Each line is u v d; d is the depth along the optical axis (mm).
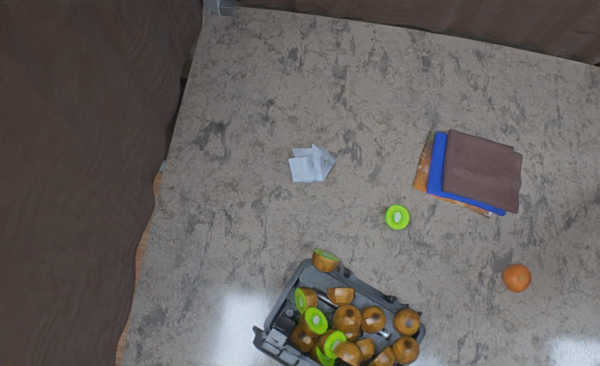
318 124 1102
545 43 1158
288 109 1112
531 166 1085
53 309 644
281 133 1093
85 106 688
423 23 1179
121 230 898
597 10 990
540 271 1009
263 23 1186
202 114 1104
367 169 1072
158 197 1040
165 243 1009
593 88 1159
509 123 1118
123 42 776
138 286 980
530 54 1183
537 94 1146
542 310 983
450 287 995
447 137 1061
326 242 1019
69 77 625
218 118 1101
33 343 606
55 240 641
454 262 1012
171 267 994
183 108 1108
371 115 1113
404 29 1191
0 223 505
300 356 696
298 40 1172
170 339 949
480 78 1154
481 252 1020
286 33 1178
